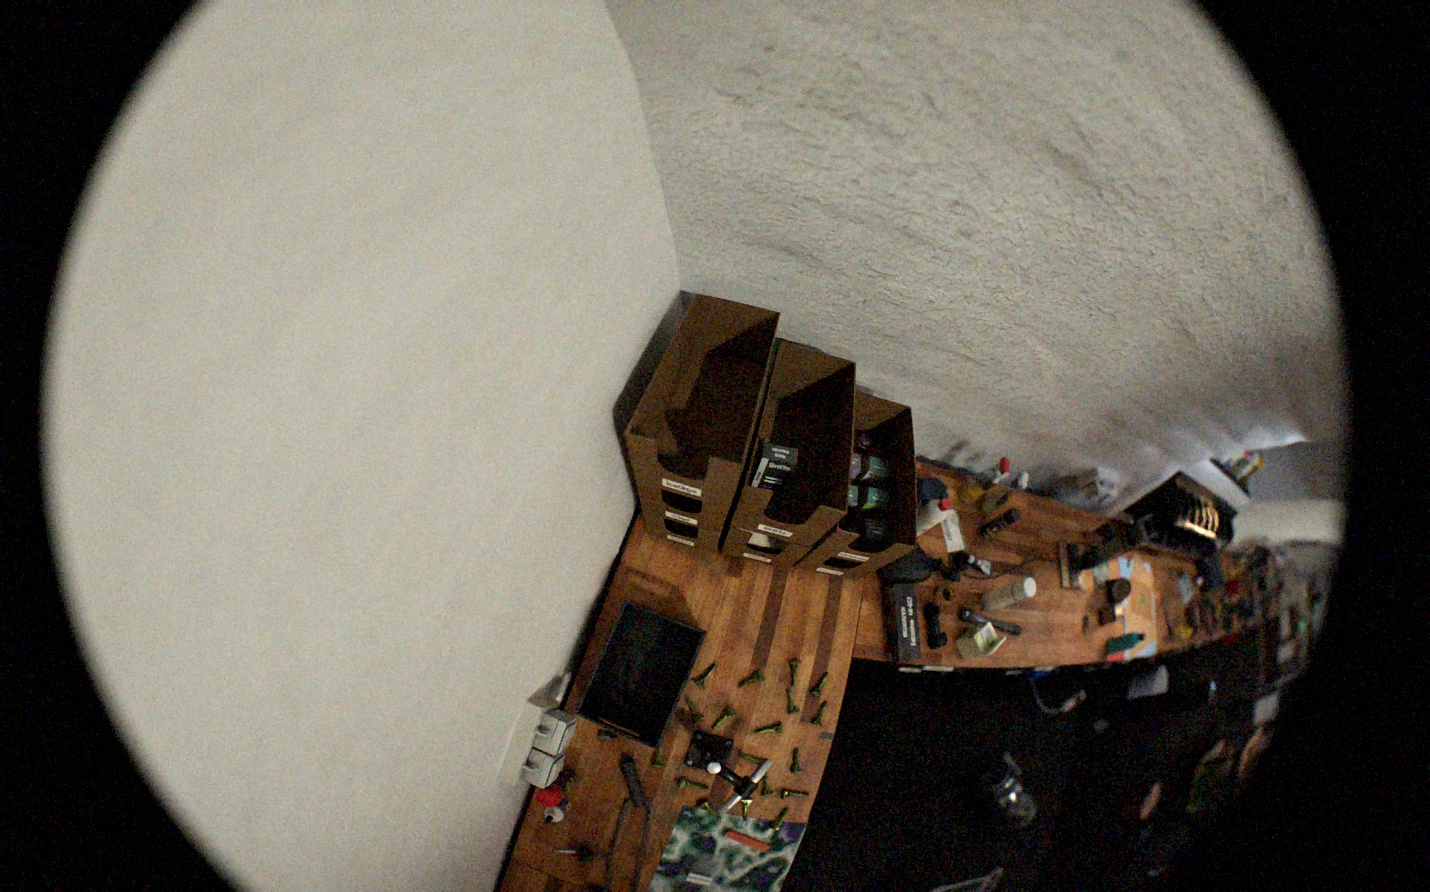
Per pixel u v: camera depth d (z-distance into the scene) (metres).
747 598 0.920
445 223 0.218
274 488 0.125
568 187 0.351
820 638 0.854
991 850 0.630
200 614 0.055
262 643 0.098
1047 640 0.765
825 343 0.953
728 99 0.373
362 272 0.163
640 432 0.661
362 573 0.203
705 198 0.596
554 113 0.271
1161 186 0.132
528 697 0.558
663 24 0.260
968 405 0.954
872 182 0.434
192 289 0.051
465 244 0.247
